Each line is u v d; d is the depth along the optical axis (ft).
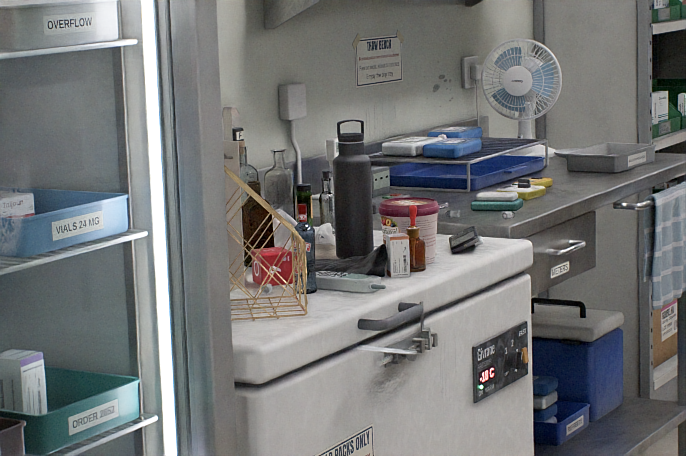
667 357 17.686
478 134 14.457
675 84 19.414
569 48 16.710
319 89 13.436
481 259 10.690
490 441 10.923
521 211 12.208
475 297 10.661
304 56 13.219
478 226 11.715
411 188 13.406
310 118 13.343
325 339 9.058
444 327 10.278
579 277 17.044
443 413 10.328
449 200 12.839
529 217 11.936
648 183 13.829
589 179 13.676
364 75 14.023
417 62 14.808
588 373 14.755
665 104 17.200
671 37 19.472
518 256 11.108
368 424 9.537
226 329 8.286
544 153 15.021
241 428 8.661
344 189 10.646
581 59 16.665
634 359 16.886
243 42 12.487
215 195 8.144
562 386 14.894
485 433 10.852
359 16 13.910
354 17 13.842
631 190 13.511
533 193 12.730
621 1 16.365
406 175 13.506
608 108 16.604
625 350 16.919
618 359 15.223
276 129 12.932
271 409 8.662
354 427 9.403
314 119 13.395
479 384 10.688
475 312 10.633
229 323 8.305
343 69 13.736
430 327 10.121
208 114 8.059
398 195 12.673
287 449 8.814
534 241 12.021
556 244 12.357
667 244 13.671
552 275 12.321
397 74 14.503
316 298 9.663
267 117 12.816
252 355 8.540
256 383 8.578
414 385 9.985
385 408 9.697
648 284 16.644
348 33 13.773
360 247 10.699
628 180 13.545
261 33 12.685
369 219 10.716
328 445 9.171
